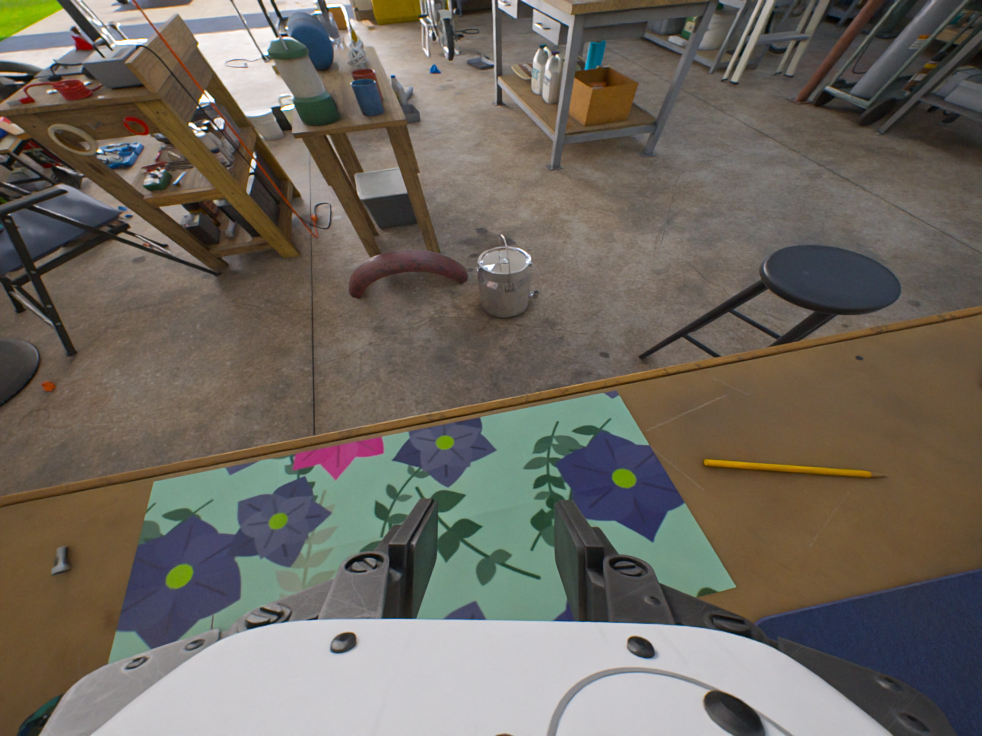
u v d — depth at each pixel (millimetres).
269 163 1931
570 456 303
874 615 231
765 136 2389
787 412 320
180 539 276
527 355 1391
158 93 1062
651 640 52
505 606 243
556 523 122
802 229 1788
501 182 2168
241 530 278
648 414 324
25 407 1337
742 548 259
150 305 1641
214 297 1656
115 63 1031
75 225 1252
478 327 1486
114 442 1237
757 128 2463
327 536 273
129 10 5812
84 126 1108
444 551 264
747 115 2592
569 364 1358
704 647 51
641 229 1838
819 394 329
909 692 55
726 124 2518
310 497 291
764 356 362
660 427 316
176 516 286
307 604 74
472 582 252
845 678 58
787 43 3530
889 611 232
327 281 1692
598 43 2251
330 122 1099
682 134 2453
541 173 2213
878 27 2147
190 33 1397
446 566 258
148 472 310
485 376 1340
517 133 2561
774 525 267
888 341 361
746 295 886
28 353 1465
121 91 1079
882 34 3525
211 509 288
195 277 1747
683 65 1800
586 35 1699
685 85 2980
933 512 268
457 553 263
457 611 242
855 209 1870
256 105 3083
